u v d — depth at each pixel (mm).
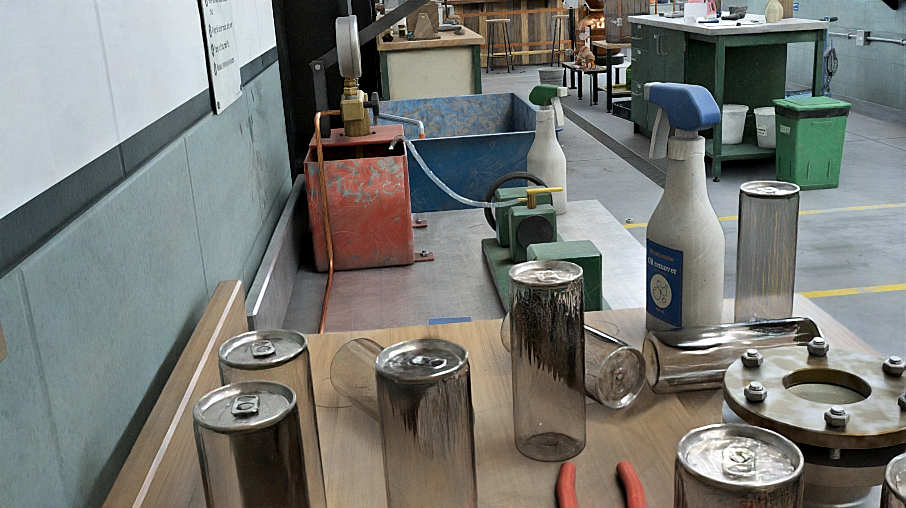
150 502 568
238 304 925
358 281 1454
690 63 5632
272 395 505
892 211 4514
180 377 719
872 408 572
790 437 560
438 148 2130
